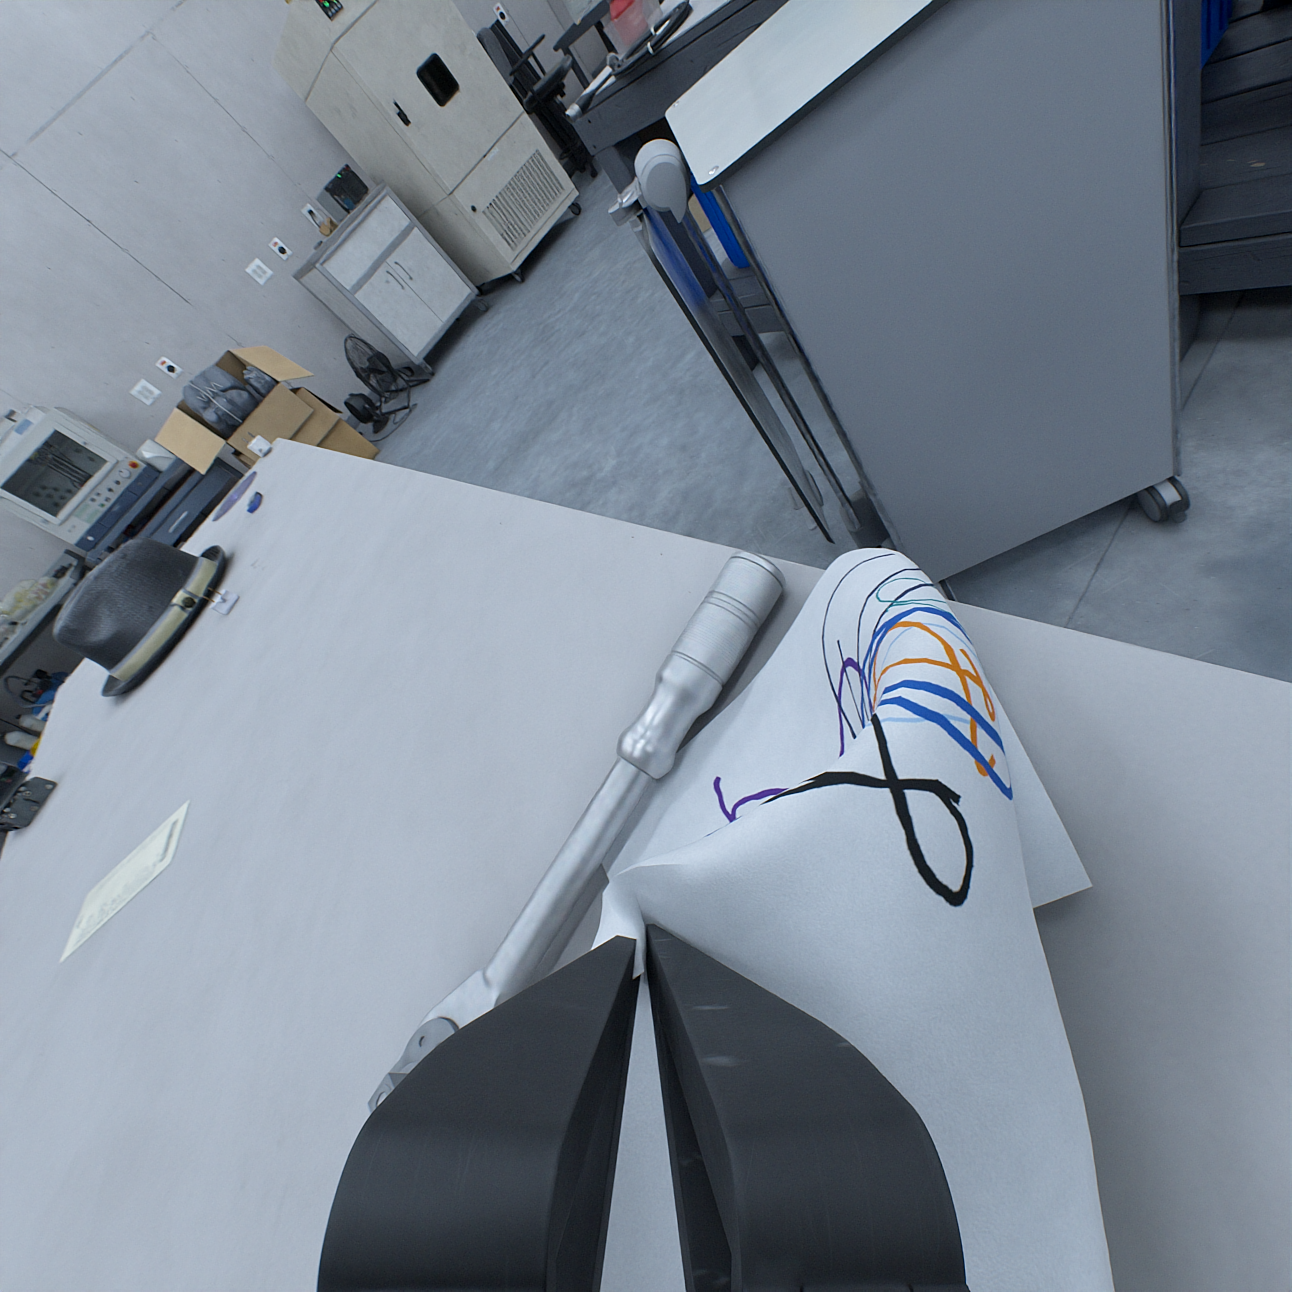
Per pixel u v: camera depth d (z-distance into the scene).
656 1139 0.124
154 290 4.313
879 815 0.109
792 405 1.009
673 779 0.246
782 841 0.110
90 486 3.855
